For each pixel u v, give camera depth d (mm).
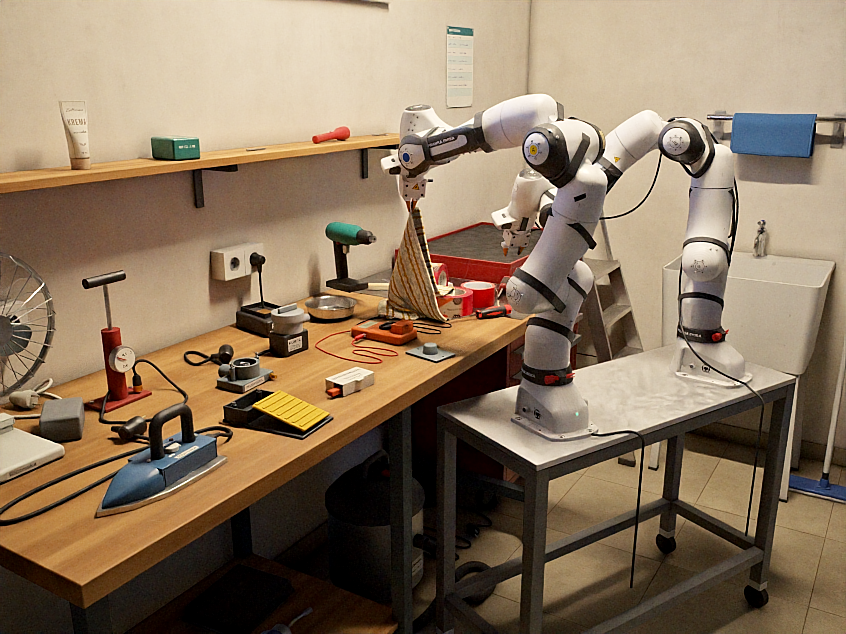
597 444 1838
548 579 2598
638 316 3665
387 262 2893
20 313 1655
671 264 3164
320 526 2770
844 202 3110
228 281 2223
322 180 2507
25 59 1634
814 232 3192
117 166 1734
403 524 1967
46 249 1738
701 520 2571
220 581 2172
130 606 2097
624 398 2099
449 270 2780
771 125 3069
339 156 2562
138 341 1988
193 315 2131
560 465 1786
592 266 3451
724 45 3196
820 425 3363
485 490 2829
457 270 2763
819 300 2823
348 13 2492
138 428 1529
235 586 2151
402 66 2787
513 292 1817
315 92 2415
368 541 2364
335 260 2451
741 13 3136
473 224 3368
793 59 3081
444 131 2010
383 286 2598
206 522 1284
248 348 2047
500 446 1843
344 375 1777
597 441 1852
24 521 1250
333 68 2470
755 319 2928
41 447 1446
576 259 1807
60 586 1121
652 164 3462
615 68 3443
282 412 1570
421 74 2897
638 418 1976
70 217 1776
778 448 2289
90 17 1744
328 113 2483
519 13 3486
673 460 2626
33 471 1409
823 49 3020
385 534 2361
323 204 2529
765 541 2377
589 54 3487
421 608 2458
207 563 2323
